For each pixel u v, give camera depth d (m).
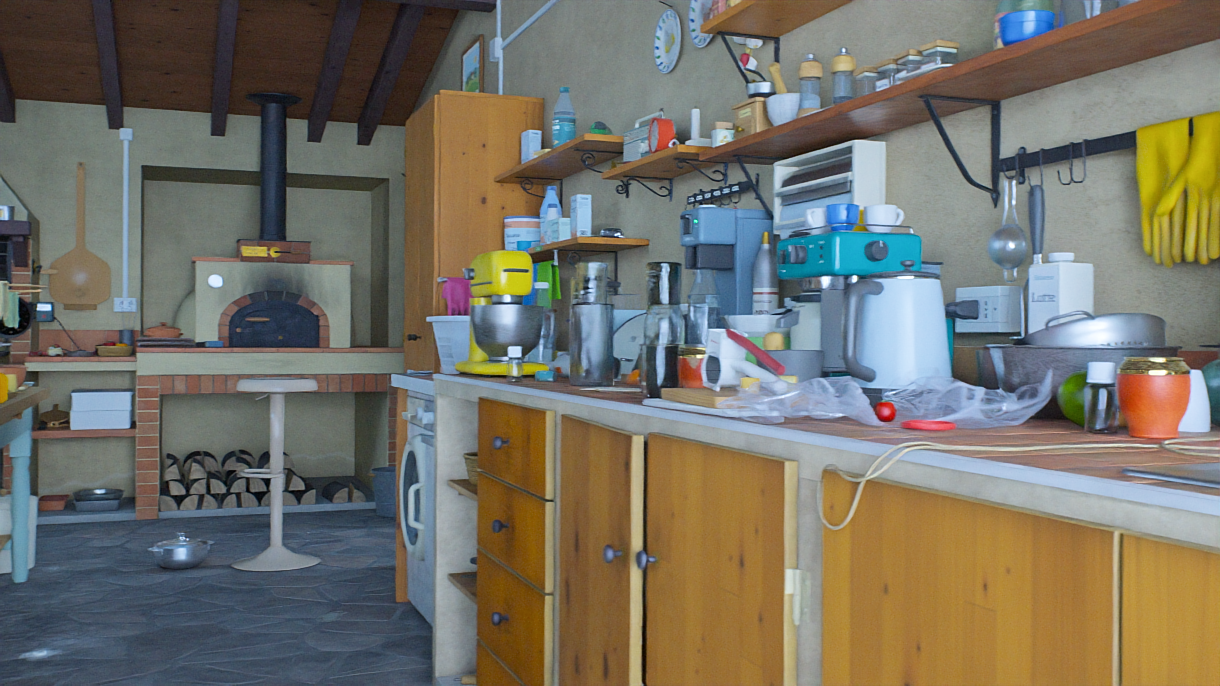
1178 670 0.840
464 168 4.568
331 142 7.365
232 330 6.700
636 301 3.737
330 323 6.928
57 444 6.811
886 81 2.281
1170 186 1.660
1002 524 1.019
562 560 2.167
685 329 2.907
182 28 6.079
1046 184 1.982
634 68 3.769
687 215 2.782
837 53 2.611
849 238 2.066
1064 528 0.948
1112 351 1.540
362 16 6.099
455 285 4.481
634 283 3.756
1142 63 1.787
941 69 1.932
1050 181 1.973
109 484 6.911
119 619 4.149
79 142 6.848
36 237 6.615
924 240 2.304
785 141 2.538
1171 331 1.731
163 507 6.410
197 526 6.147
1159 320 1.575
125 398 6.389
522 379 2.956
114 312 6.918
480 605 2.749
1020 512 0.998
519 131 4.647
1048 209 1.977
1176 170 1.668
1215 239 1.573
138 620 4.135
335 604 4.403
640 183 3.440
